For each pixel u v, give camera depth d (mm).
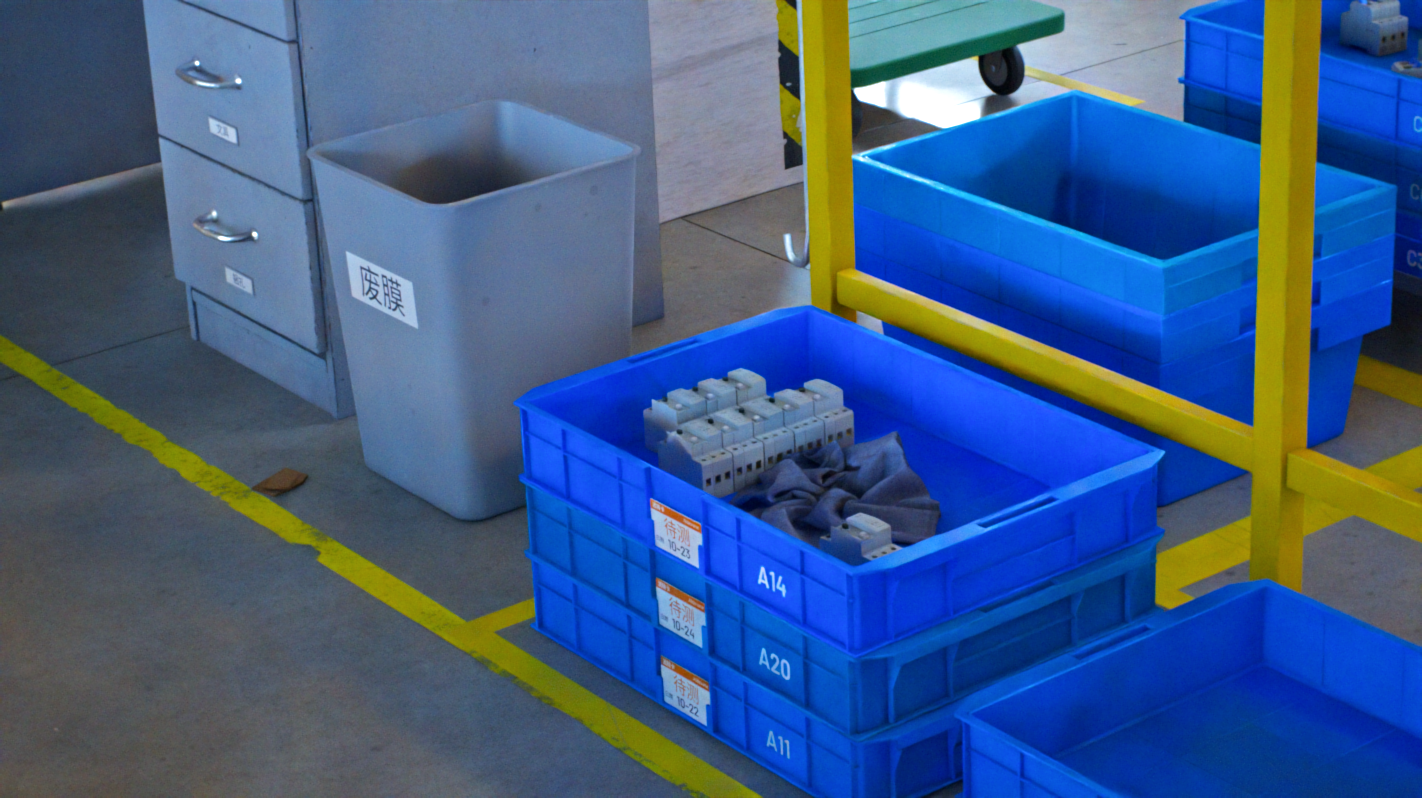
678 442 3357
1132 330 3643
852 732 3060
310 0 3895
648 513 3250
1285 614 3116
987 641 3137
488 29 4073
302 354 4137
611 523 3315
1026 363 3477
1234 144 3974
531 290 3720
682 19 4668
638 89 4253
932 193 3869
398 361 3789
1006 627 3148
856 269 4038
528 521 3453
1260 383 3174
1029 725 2965
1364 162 4122
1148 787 2942
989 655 3144
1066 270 3709
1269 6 3023
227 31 4020
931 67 5021
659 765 3228
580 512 3356
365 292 3799
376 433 3899
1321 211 3722
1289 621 3114
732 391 3467
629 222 3781
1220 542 3657
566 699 3369
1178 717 3064
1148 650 3042
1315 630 3088
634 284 4347
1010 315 3813
